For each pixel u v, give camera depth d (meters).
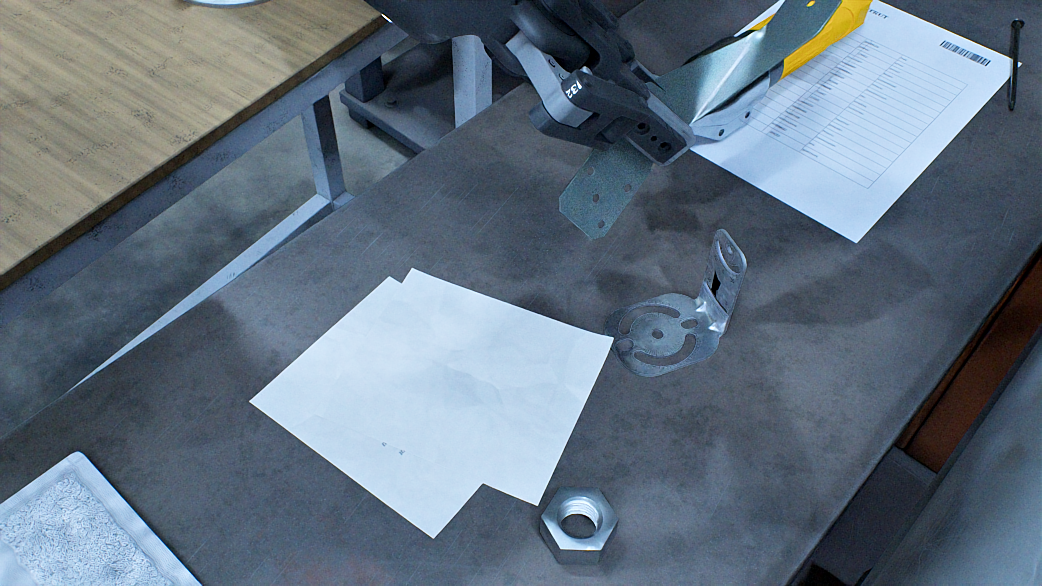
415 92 1.919
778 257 0.530
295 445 0.446
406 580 0.405
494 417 0.457
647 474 0.440
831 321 0.501
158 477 0.434
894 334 0.496
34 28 0.930
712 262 0.478
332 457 0.442
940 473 0.491
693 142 0.419
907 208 0.558
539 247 0.532
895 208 0.557
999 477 0.343
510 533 0.420
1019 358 0.540
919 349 0.490
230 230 1.756
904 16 0.686
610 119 0.359
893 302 0.510
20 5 0.954
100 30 0.930
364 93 1.877
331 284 0.511
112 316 1.620
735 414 0.462
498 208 0.551
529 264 0.523
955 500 0.348
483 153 0.582
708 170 0.576
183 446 0.445
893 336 0.495
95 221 0.777
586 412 0.461
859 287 0.517
